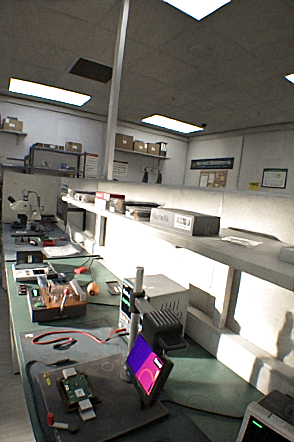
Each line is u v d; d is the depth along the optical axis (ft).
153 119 15.495
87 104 13.648
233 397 1.974
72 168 14.520
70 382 1.849
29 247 5.805
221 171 16.934
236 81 8.942
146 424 1.609
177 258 3.346
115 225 5.049
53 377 1.936
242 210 2.483
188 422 1.694
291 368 1.959
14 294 3.409
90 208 3.567
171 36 6.557
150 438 1.537
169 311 1.623
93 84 10.651
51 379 1.911
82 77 9.879
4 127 12.186
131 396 1.846
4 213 8.330
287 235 2.085
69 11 5.665
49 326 2.765
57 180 9.131
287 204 2.088
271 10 4.892
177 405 1.852
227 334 2.459
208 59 7.611
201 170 18.546
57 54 8.025
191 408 1.817
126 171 17.370
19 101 12.960
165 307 2.518
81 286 3.908
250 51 6.772
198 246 1.689
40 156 14.224
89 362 2.184
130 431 1.538
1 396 4.205
